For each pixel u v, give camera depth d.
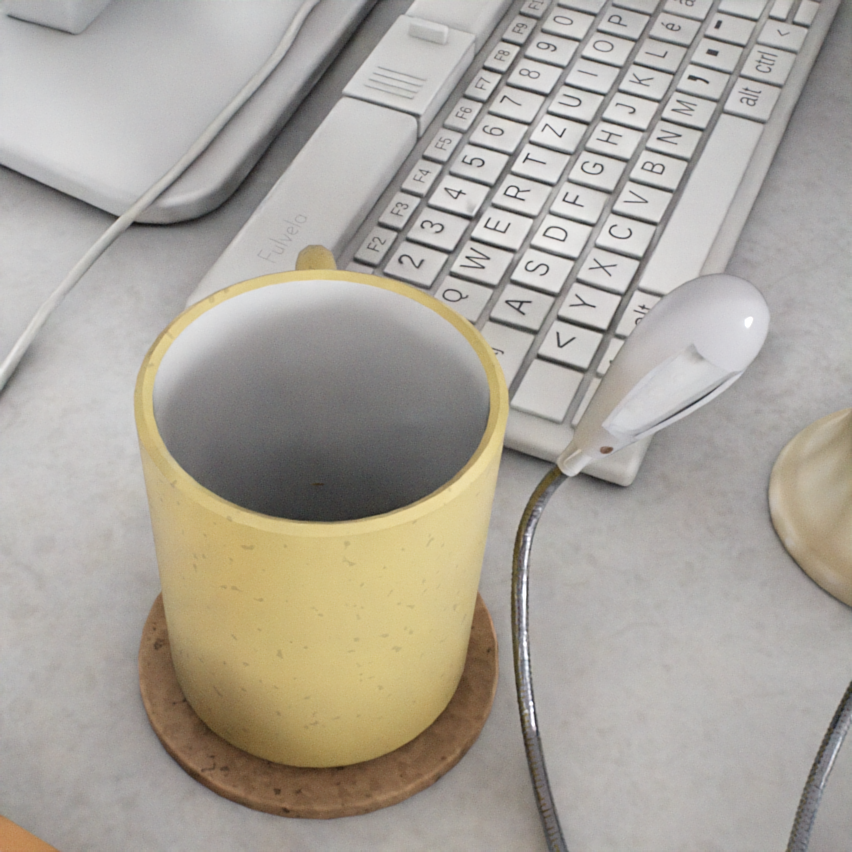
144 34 0.605
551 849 0.397
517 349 0.503
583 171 0.565
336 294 0.392
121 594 0.447
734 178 0.567
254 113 0.577
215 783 0.404
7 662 0.430
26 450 0.481
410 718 0.401
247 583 0.351
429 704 0.404
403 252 0.532
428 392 0.401
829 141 0.603
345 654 0.368
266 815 0.403
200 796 0.406
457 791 0.411
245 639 0.368
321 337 0.401
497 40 0.620
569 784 0.414
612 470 0.476
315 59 0.602
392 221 0.542
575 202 0.553
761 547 0.470
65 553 0.455
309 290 0.390
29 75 0.584
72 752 0.413
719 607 0.454
